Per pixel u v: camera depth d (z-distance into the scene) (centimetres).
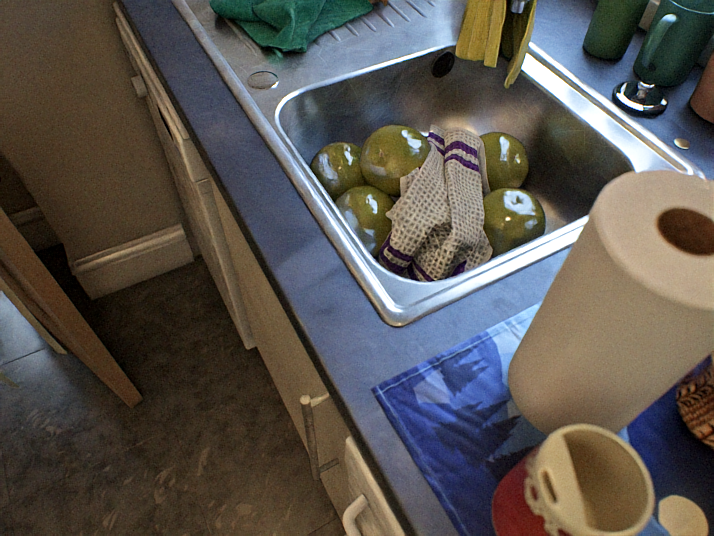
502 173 81.9
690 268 31.4
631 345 34.7
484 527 43.9
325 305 56.8
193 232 157.3
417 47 87.9
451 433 48.6
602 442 37.9
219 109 76.5
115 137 130.8
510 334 55.0
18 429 139.3
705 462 47.5
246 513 128.2
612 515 39.8
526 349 46.4
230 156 70.5
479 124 97.1
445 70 91.6
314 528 126.6
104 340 155.6
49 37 108.0
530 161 89.4
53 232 172.5
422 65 88.4
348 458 59.9
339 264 60.1
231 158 70.3
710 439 45.4
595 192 79.6
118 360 151.8
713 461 47.6
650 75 81.6
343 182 79.5
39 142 122.5
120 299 164.2
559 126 81.3
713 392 43.4
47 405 143.4
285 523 127.1
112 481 132.0
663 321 31.8
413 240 71.1
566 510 33.4
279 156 70.2
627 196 34.9
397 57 86.0
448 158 78.0
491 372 52.4
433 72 90.2
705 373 44.4
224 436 139.3
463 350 53.8
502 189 78.2
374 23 92.2
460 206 73.0
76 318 109.5
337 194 80.5
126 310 161.9
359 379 51.7
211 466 134.7
